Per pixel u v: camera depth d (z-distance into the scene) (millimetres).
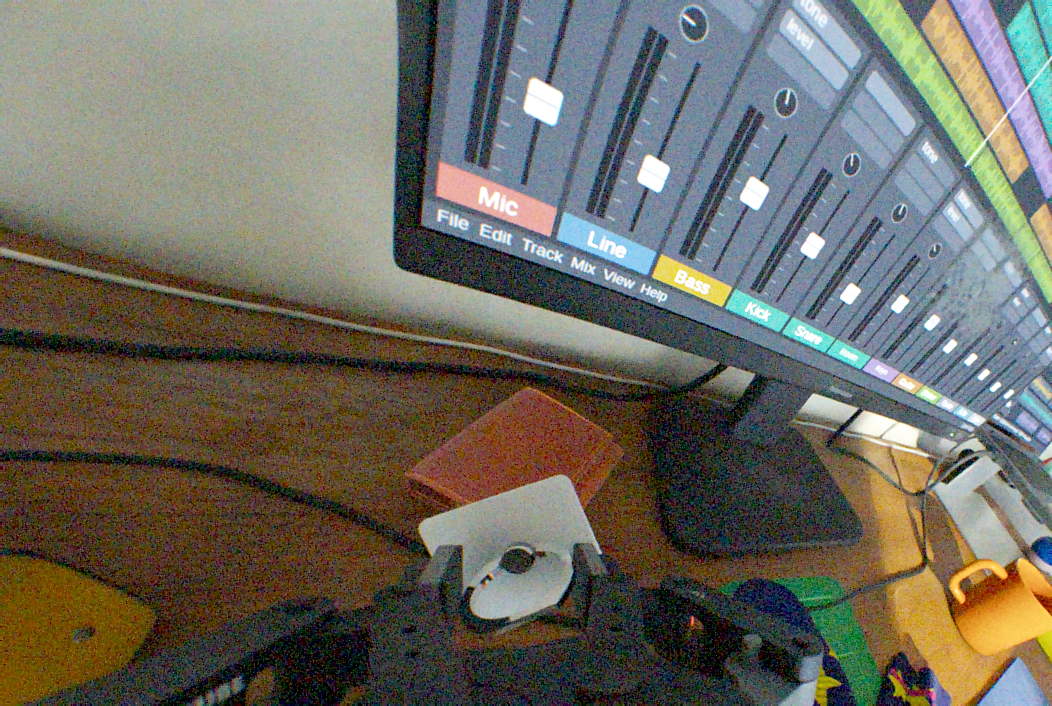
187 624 106
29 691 77
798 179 160
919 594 411
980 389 383
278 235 186
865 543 414
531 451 225
